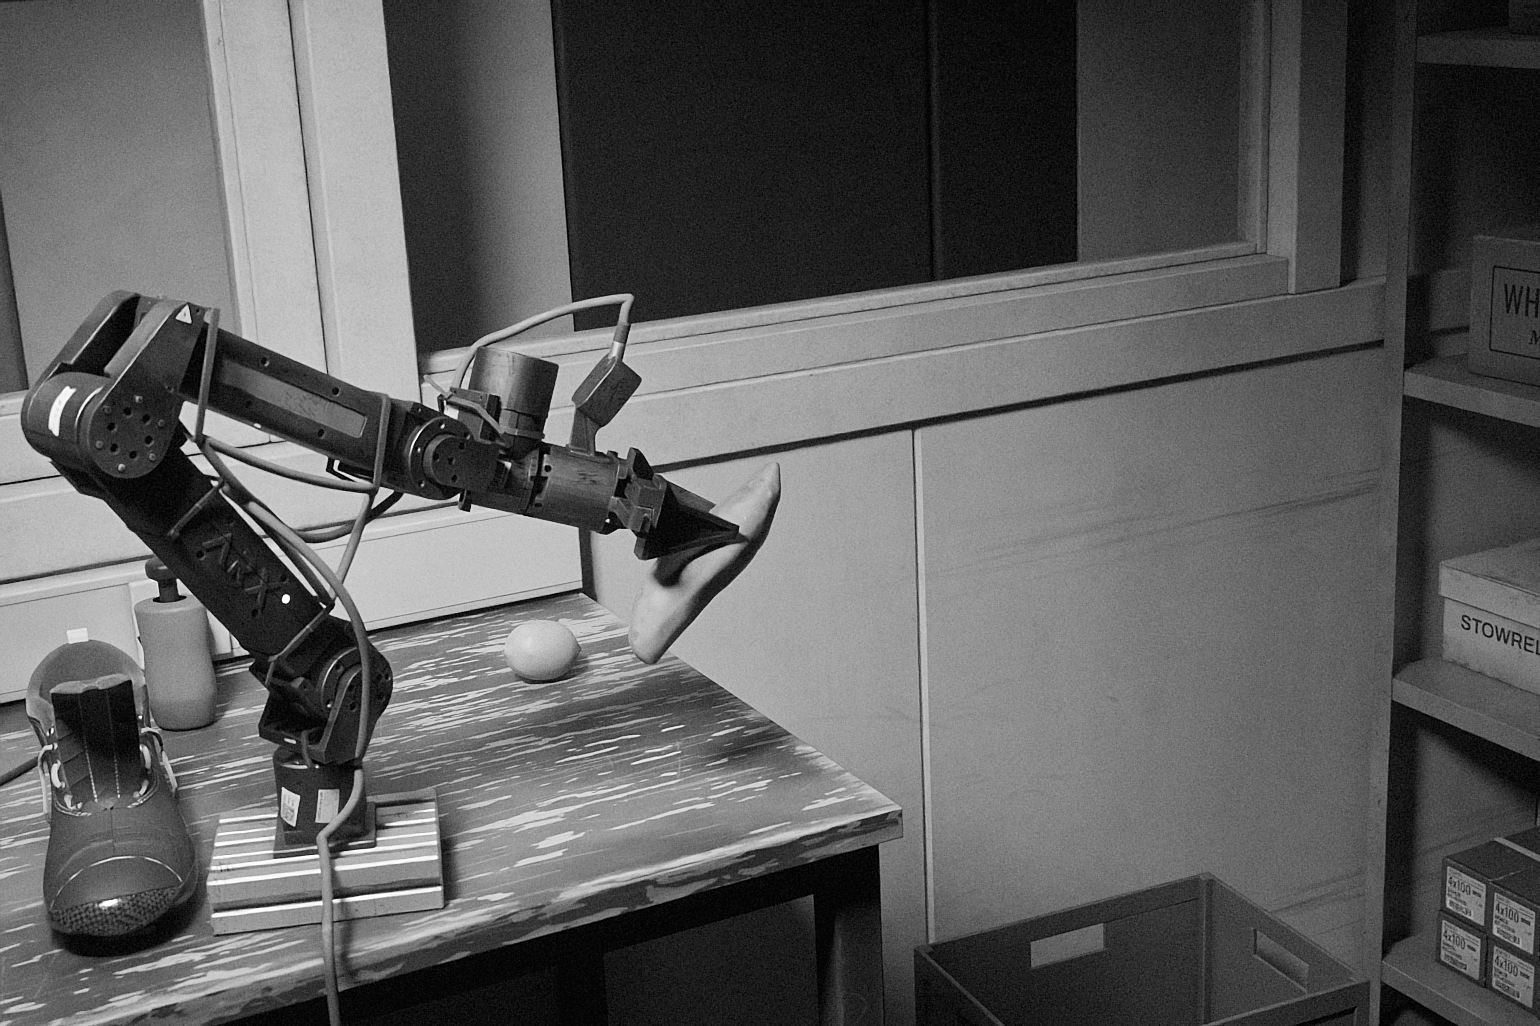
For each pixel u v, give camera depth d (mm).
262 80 1915
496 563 2055
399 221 1960
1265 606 2598
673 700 1808
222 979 1361
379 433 1423
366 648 1390
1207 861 2649
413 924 1424
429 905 1441
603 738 1732
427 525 2012
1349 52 2490
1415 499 2678
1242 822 2663
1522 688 2594
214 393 1327
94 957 1399
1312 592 2630
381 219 1951
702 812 1580
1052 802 2508
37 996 1350
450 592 2039
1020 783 2478
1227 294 2454
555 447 1539
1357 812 2757
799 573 2269
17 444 1886
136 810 1460
